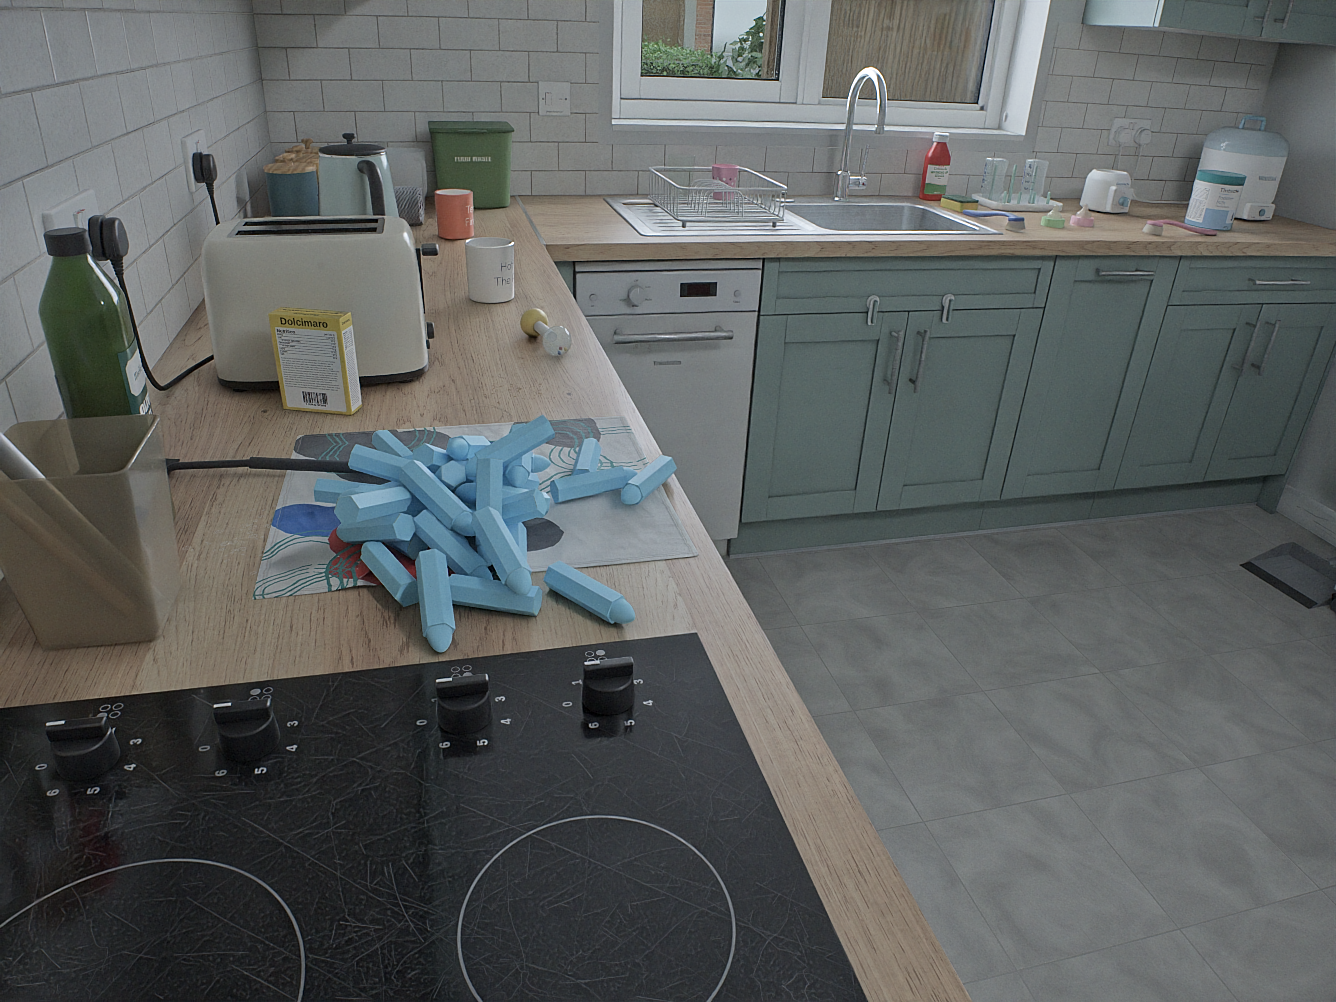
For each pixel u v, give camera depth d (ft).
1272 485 9.620
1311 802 5.904
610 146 8.104
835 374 7.574
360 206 5.241
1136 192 9.598
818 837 1.788
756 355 7.293
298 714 2.010
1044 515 9.142
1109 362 8.204
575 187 8.201
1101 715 6.649
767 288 7.038
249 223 3.785
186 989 1.421
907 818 5.712
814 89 8.795
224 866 1.637
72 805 1.742
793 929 1.576
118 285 3.580
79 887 1.577
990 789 5.955
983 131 9.084
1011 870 5.367
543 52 7.606
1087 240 7.407
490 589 2.392
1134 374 8.306
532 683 2.142
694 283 6.855
